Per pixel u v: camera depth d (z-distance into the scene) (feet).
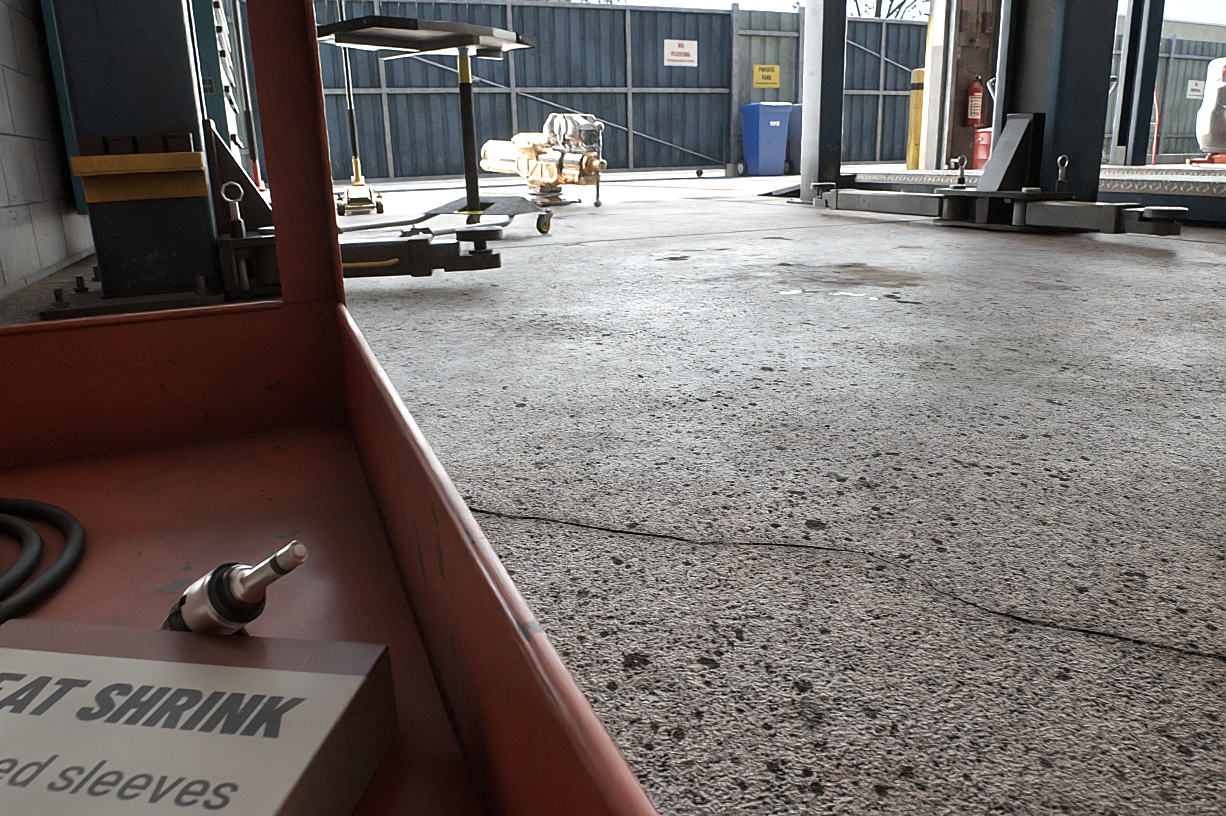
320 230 1.694
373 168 29.932
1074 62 9.267
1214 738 1.353
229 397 1.703
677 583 1.937
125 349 1.605
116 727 0.668
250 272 6.909
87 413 1.606
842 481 2.501
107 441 1.633
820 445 2.812
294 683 0.725
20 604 1.020
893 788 1.285
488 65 30.641
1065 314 4.865
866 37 36.432
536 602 1.871
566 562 2.053
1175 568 1.915
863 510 2.295
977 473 2.527
